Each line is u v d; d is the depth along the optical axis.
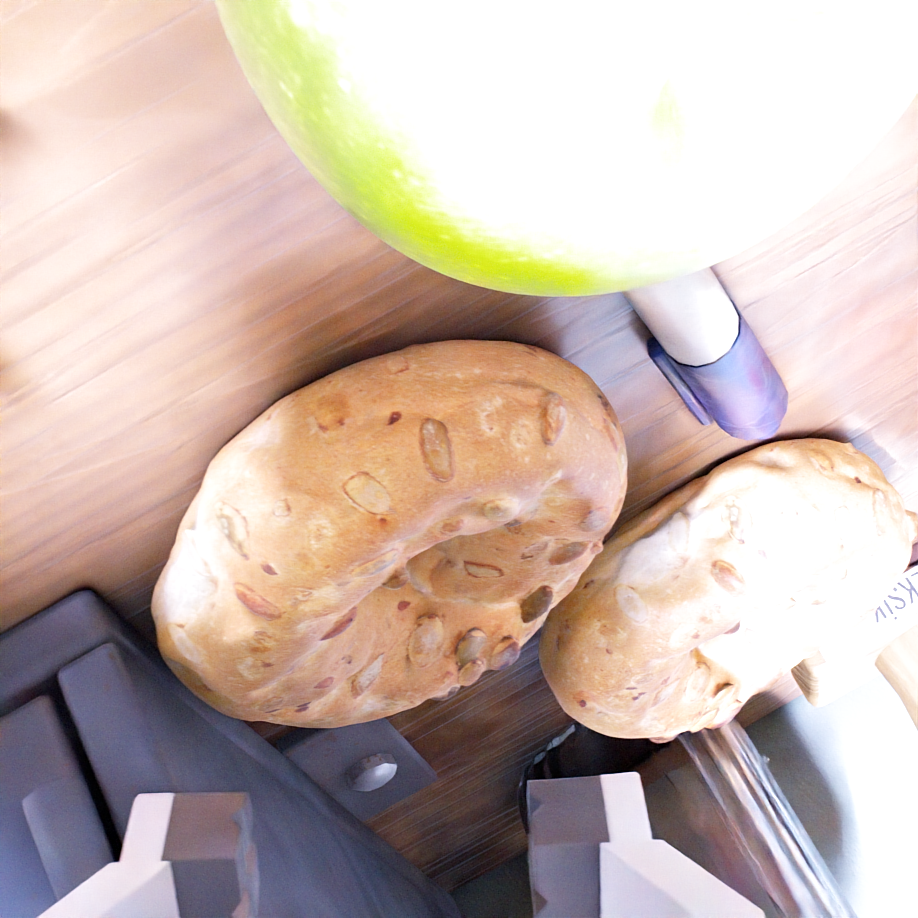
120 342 0.253
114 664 0.289
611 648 0.368
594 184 0.160
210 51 0.217
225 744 0.331
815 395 0.367
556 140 0.154
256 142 0.233
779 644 0.408
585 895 0.216
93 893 0.205
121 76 0.213
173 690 0.318
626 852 0.211
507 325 0.295
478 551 0.315
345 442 0.270
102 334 0.250
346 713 0.320
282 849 0.328
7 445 0.260
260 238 0.249
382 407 0.273
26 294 0.236
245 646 0.285
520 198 0.160
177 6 0.208
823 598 0.398
